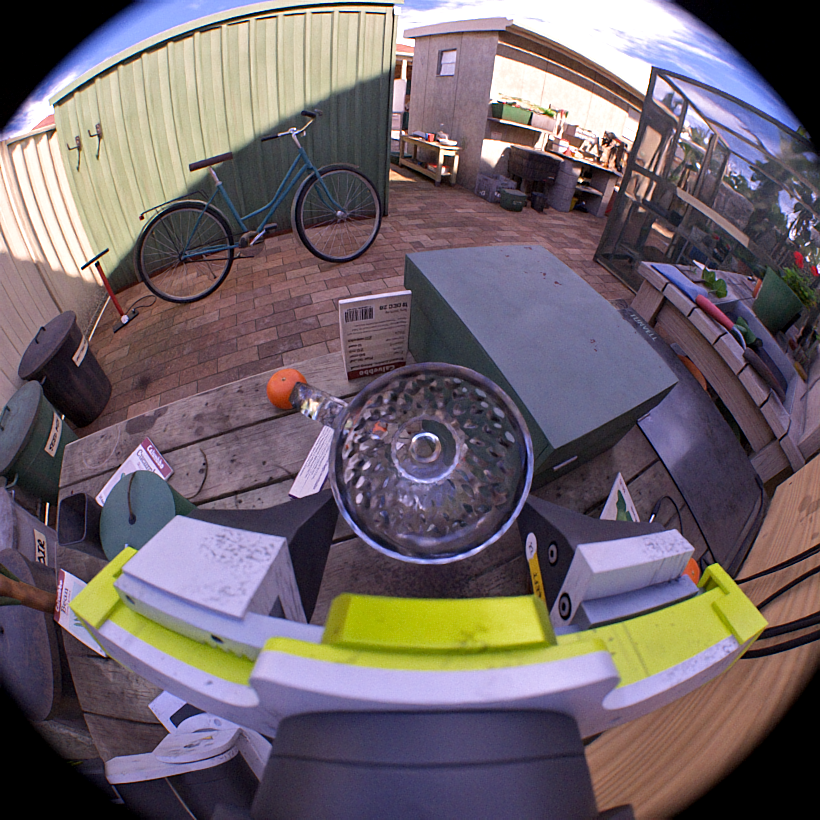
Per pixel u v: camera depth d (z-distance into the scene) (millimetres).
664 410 430
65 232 1143
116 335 1609
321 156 1944
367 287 1880
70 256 1259
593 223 3291
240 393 408
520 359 265
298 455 361
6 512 386
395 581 287
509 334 284
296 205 1604
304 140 1778
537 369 260
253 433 374
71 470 304
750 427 425
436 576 291
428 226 2506
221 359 1488
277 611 65
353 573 290
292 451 364
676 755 60
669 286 531
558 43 1405
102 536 177
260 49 993
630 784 62
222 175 1724
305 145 1816
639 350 293
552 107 2380
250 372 1446
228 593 53
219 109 1275
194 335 1595
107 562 246
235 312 1715
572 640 52
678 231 1569
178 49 680
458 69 2312
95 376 1159
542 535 95
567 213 3343
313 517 96
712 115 680
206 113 1250
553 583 80
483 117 2496
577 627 59
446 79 2588
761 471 383
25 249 726
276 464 352
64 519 171
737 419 461
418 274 347
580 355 276
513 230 2642
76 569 225
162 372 1425
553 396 244
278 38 958
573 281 361
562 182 3019
